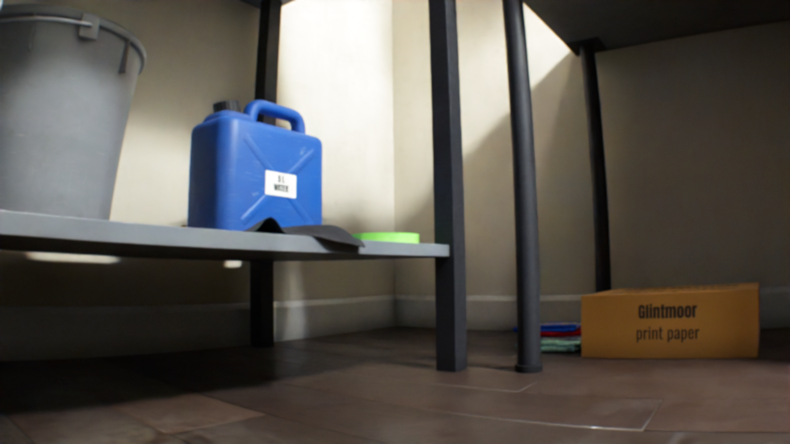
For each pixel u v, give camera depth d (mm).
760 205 1144
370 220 1691
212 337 1167
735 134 1194
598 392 690
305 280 1443
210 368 913
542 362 960
